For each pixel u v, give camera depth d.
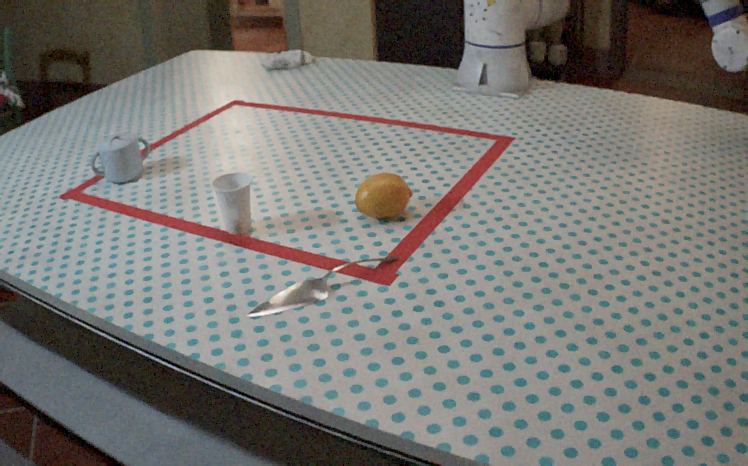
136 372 1.479
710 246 0.933
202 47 3.991
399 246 0.995
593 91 1.626
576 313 0.819
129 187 1.250
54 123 1.678
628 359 0.730
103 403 1.382
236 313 0.865
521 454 0.621
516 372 0.731
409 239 1.011
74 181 1.300
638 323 0.787
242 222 1.041
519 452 0.623
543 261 0.933
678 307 0.807
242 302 0.887
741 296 0.812
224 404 1.380
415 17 2.834
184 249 1.023
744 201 1.056
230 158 1.342
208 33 4.011
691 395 0.661
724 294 0.821
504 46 1.559
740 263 0.884
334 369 0.758
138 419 1.338
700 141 1.310
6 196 1.262
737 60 1.160
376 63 1.930
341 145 1.365
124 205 1.178
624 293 0.847
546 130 1.387
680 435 0.611
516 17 1.533
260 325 0.840
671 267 0.892
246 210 1.037
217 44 4.460
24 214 1.176
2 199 1.250
